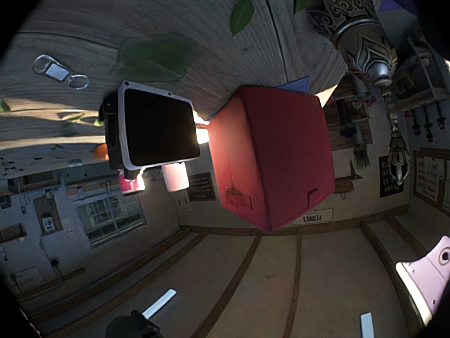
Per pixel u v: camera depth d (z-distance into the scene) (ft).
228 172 1.261
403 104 2.961
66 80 0.263
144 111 0.563
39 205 3.099
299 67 0.665
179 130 0.748
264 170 0.825
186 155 0.770
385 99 0.239
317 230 7.382
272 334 2.461
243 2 0.245
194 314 3.737
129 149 0.489
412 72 1.947
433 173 2.197
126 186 1.401
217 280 5.707
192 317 3.582
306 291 3.818
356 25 0.170
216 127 1.307
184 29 0.324
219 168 1.445
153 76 0.527
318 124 1.073
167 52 0.409
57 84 0.242
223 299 4.090
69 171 4.273
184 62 0.500
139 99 0.540
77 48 0.185
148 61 0.419
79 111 0.490
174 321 3.324
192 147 0.821
